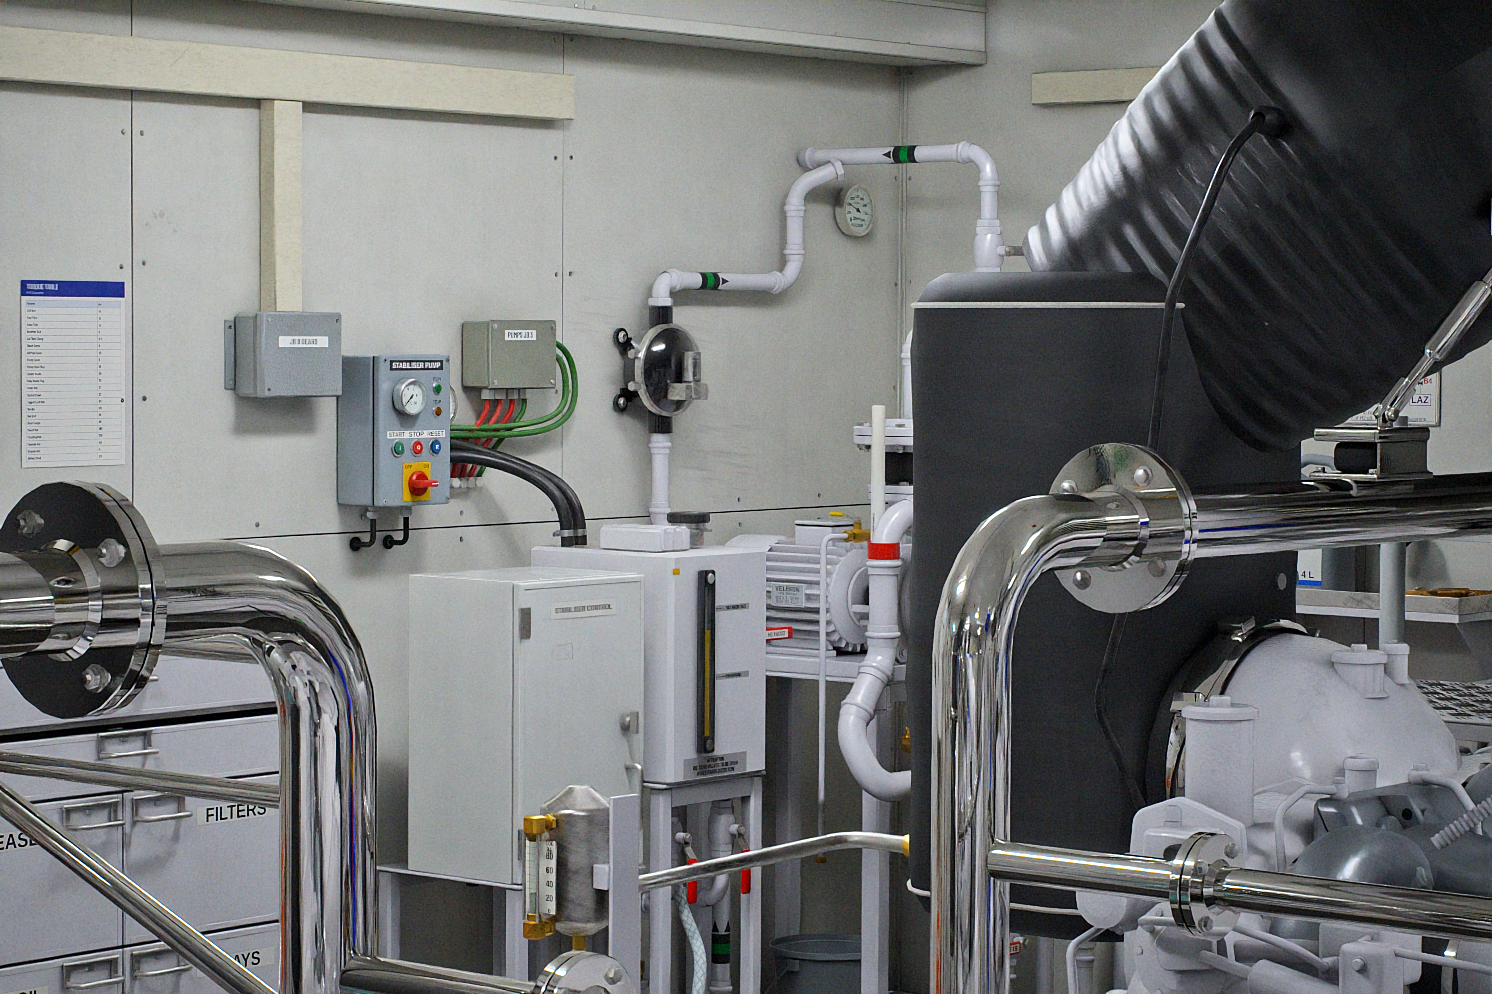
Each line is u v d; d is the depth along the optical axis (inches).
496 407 259.81
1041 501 146.57
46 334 229.87
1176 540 149.64
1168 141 177.20
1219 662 175.63
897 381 298.76
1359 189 171.92
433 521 257.40
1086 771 176.07
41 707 109.20
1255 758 170.67
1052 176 288.61
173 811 220.51
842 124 292.09
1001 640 143.10
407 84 251.13
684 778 249.86
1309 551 265.92
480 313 260.38
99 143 232.78
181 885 221.21
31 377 229.07
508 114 259.09
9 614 104.94
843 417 293.49
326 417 249.00
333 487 249.73
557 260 266.48
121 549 106.58
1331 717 169.54
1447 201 171.57
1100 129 285.48
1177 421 176.33
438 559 257.96
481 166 259.95
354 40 249.85
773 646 275.88
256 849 225.88
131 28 234.61
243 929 225.30
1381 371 178.03
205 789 120.46
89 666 107.60
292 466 246.70
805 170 288.62
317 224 247.74
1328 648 175.58
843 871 295.46
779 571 274.88
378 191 252.11
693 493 279.35
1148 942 149.44
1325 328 175.29
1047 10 288.43
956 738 142.99
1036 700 177.25
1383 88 171.26
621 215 271.83
